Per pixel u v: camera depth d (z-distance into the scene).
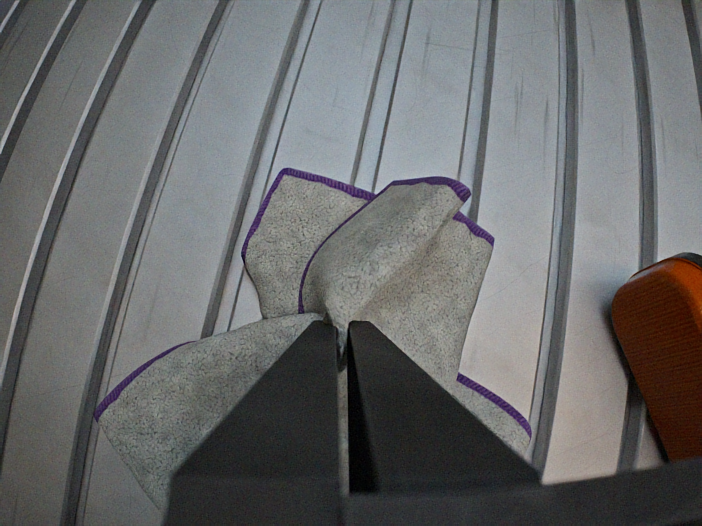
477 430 0.063
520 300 0.190
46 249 0.198
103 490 0.166
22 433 0.170
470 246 0.183
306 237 0.180
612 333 0.187
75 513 0.172
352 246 0.150
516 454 0.056
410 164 0.203
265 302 0.178
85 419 0.177
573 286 0.192
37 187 0.196
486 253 0.187
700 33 0.232
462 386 0.176
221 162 0.201
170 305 0.185
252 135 0.204
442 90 0.212
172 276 0.188
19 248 0.189
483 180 0.202
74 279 0.187
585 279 0.193
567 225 0.203
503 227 0.197
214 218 0.195
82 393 0.175
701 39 0.231
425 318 0.169
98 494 0.166
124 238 0.192
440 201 0.142
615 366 0.184
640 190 0.217
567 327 0.187
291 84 0.225
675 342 0.151
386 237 0.143
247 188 0.204
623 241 0.197
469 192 0.142
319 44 0.217
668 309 0.151
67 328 0.181
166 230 0.193
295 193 0.187
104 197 0.196
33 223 0.192
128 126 0.204
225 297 0.199
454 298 0.178
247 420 0.066
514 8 0.227
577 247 0.196
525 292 0.191
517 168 0.204
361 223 0.164
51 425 0.171
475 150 0.219
